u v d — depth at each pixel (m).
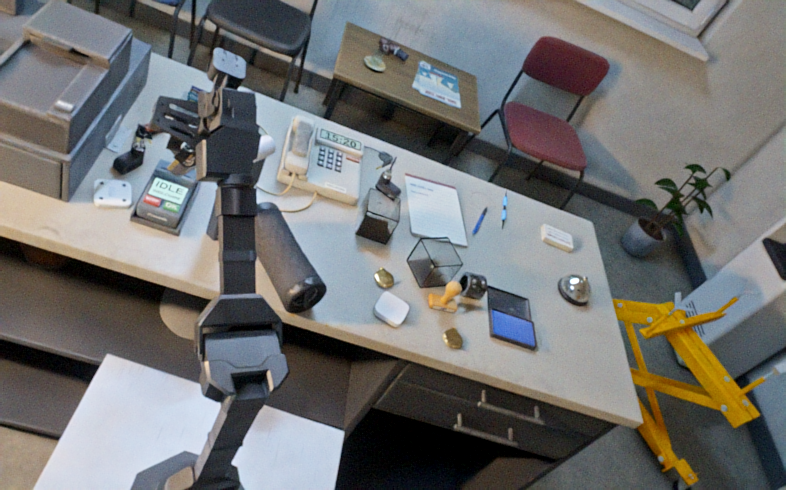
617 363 1.410
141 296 1.528
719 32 2.965
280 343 0.752
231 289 0.733
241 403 0.701
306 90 3.308
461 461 2.001
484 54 3.137
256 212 0.753
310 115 1.580
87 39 1.108
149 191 1.152
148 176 1.232
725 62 3.068
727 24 2.935
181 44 3.143
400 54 2.897
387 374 1.311
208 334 0.717
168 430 1.075
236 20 2.592
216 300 0.720
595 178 3.628
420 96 2.799
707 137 3.376
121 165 1.194
